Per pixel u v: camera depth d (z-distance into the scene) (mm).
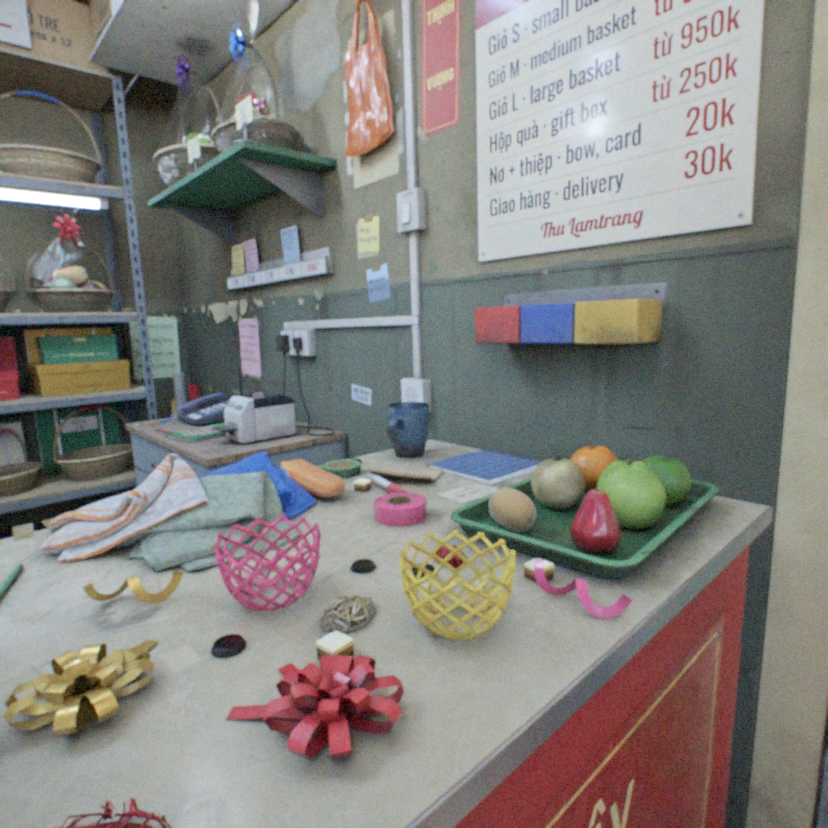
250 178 1678
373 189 1479
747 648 909
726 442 892
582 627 481
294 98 1704
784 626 864
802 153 766
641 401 992
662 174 903
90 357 2132
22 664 449
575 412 1099
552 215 1070
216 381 2492
